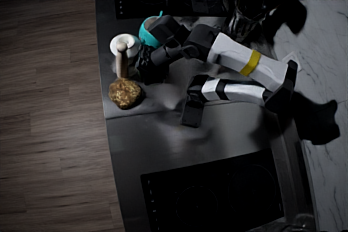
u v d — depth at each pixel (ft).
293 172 2.685
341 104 1.915
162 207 2.342
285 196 2.651
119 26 2.823
